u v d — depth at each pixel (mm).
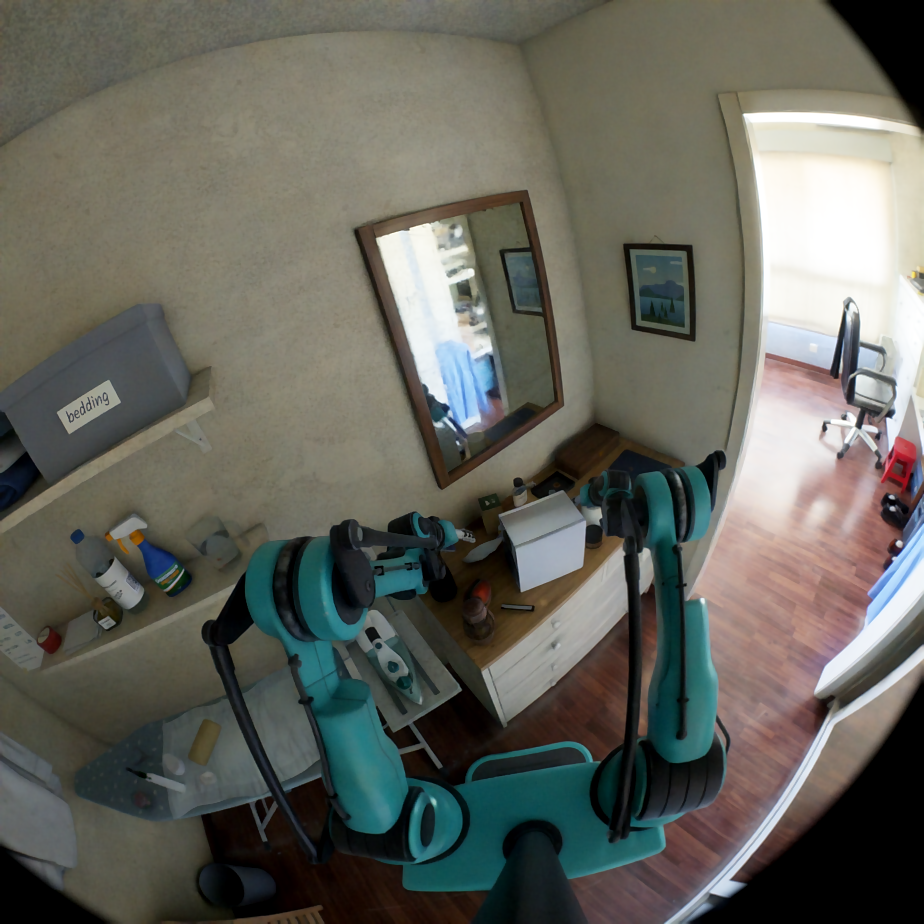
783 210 1758
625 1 426
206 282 666
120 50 326
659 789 163
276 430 827
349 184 739
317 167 694
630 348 1129
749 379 738
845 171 948
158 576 657
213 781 548
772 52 225
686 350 923
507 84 824
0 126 271
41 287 489
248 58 529
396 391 948
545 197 1005
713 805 414
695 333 866
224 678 245
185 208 598
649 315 993
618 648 1284
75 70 297
